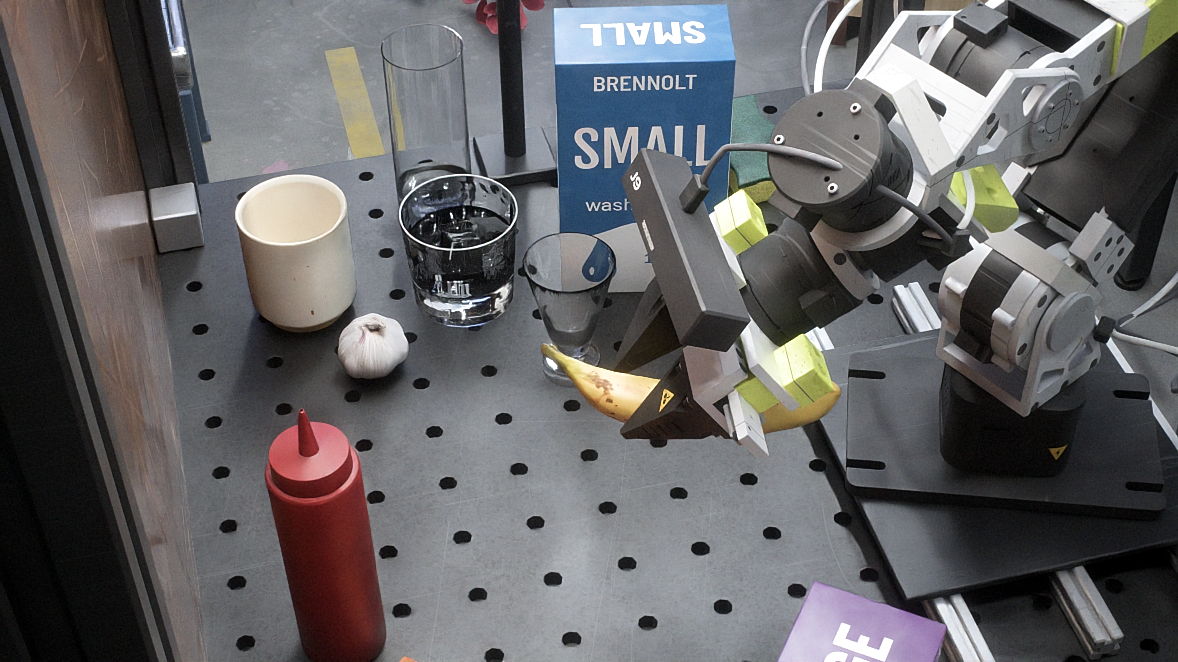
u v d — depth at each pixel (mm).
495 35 3029
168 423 1167
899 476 1182
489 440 1259
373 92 2913
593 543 1190
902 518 1168
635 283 1363
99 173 975
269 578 1171
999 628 1135
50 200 335
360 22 3062
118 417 824
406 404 1285
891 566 1140
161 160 1408
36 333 309
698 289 893
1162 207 2444
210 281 1384
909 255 941
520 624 1142
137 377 980
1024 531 1159
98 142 1008
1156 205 2438
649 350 1033
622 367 1038
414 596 1159
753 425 926
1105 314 2511
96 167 962
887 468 1187
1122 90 1078
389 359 1281
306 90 2919
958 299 1098
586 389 1017
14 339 309
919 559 1143
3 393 316
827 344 1297
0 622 356
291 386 1300
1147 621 1138
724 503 1214
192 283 1385
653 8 1269
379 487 1228
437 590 1162
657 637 1133
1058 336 1086
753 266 962
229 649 1129
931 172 877
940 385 1229
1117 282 2550
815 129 876
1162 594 1153
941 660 1118
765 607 1150
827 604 882
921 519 1168
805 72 1019
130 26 1320
